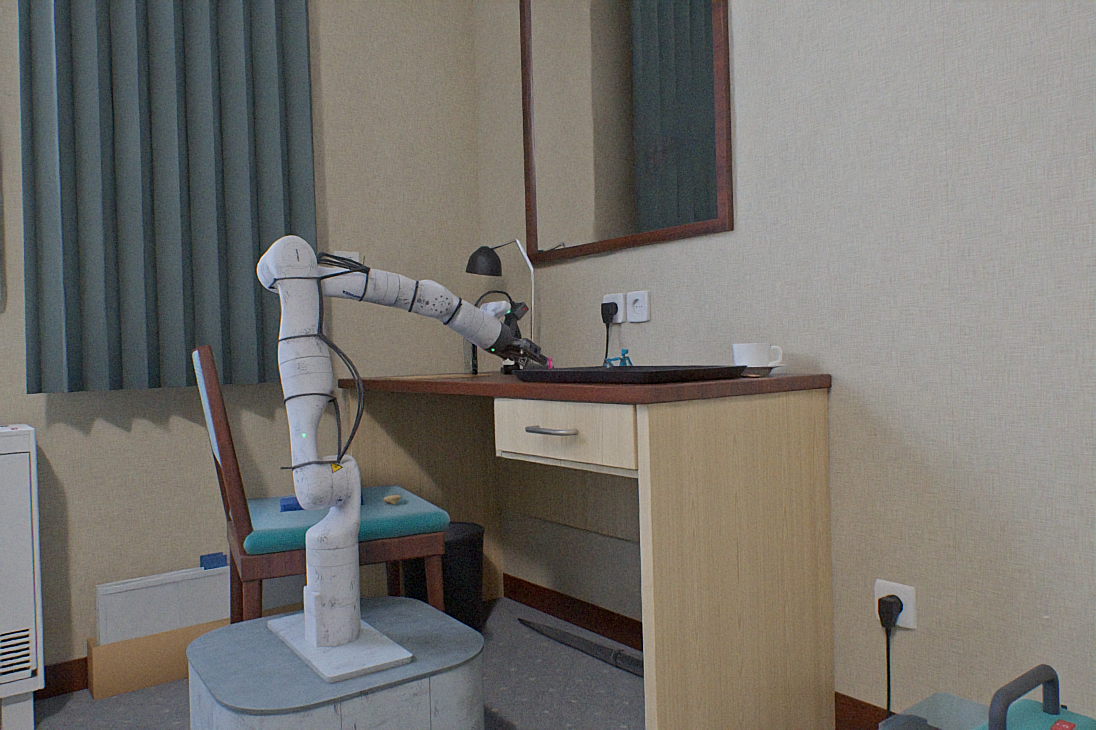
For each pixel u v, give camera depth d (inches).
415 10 103.64
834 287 66.67
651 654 55.27
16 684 69.87
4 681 69.26
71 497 80.09
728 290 75.52
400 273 102.02
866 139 64.02
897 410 62.62
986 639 57.80
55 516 79.25
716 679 58.71
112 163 78.57
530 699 75.10
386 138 101.03
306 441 56.52
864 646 65.46
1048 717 46.10
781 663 63.28
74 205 76.59
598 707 73.02
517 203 102.07
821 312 67.71
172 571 85.62
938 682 60.68
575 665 82.85
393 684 51.00
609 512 88.43
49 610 78.88
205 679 52.23
